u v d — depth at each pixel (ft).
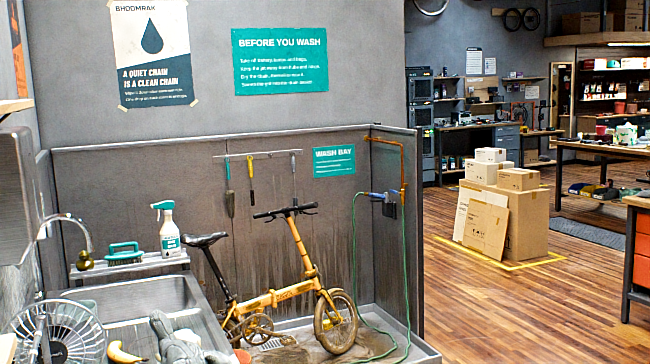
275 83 11.608
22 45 9.026
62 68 10.087
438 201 24.977
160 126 10.889
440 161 27.804
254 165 11.654
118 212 10.783
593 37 28.080
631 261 11.944
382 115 12.649
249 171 11.445
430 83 27.179
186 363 3.939
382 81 12.519
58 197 10.339
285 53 11.589
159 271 11.250
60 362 4.206
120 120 10.597
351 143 12.403
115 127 10.583
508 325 12.422
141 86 10.641
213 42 11.020
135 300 7.655
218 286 11.760
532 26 30.854
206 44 10.975
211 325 6.126
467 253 17.566
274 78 11.584
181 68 10.865
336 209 12.513
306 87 11.872
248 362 9.447
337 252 12.685
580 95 32.813
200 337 5.890
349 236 12.736
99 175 10.551
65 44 10.045
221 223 11.580
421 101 27.223
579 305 13.293
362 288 13.074
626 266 11.988
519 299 13.821
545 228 16.851
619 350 11.058
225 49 11.127
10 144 4.529
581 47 32.297
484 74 30.145
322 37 11.834
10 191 4.582
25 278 6.753
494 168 17.652
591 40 28.217
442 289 14.702
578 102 32.836
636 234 11.775
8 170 4.553
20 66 8.492
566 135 32.896
